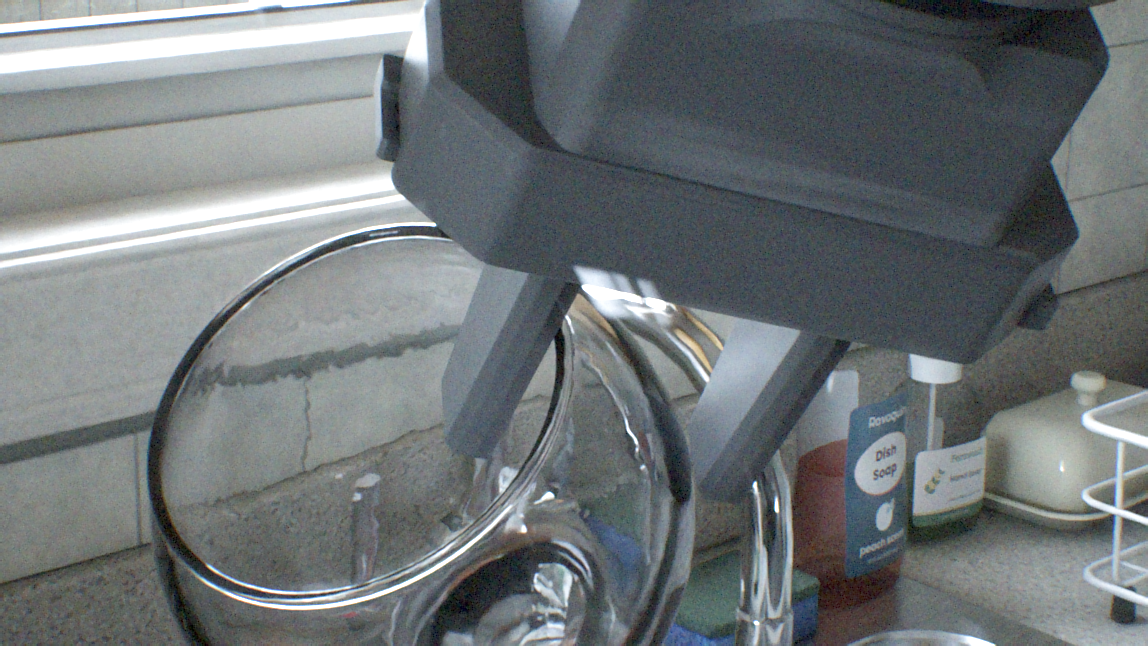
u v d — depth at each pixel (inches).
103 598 40.70
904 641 47.52
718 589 46.42
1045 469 53.93
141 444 41.11
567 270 13.69
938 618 48.22
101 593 40.64
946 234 13.88
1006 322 14.59
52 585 39.93
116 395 39.98
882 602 49.02
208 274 41.08
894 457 48.18
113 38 42.41
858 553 47.85
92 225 40.69
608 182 13.22
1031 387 59.73
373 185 44.44
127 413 40.21
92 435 40.70
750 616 36.24
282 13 45.04
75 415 39.47
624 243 13.57
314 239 42.58
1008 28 12.73
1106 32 59.23
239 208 42.24
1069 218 14.62
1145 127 61.53
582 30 12.84
